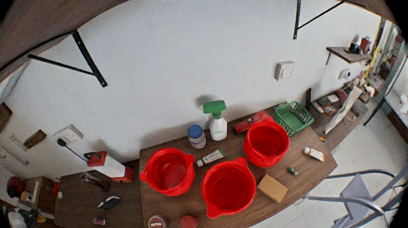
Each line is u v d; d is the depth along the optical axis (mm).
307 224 701
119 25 237
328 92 796
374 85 649
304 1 260
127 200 505
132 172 590
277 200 335
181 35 307
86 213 439
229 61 404
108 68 304
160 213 395
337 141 513
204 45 345
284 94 616
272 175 423
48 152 421
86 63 266
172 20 271
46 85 236
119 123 458
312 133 491
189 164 400
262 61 432
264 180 395
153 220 342
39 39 76
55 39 129
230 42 355
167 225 342
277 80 489
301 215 788
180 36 309
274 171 431
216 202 389
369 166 699
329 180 894
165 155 493
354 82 751
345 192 394
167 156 507
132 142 559
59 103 300
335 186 818
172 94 440
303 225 711
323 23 329
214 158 510
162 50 323
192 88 445
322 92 754
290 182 384
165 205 416
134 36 271
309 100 682
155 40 297
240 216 351
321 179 345
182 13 264
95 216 434
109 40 253
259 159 399
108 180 588
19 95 182
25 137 290
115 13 211
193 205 406
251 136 526
